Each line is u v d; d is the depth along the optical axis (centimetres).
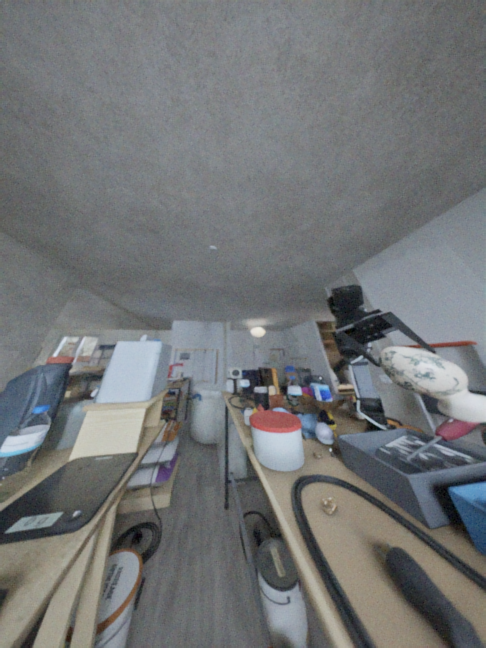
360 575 17.7
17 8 47.9
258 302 296.2
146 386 53.2
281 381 504.0
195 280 211.7
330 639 13.9
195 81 60.9
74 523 24.1
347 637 13.7
